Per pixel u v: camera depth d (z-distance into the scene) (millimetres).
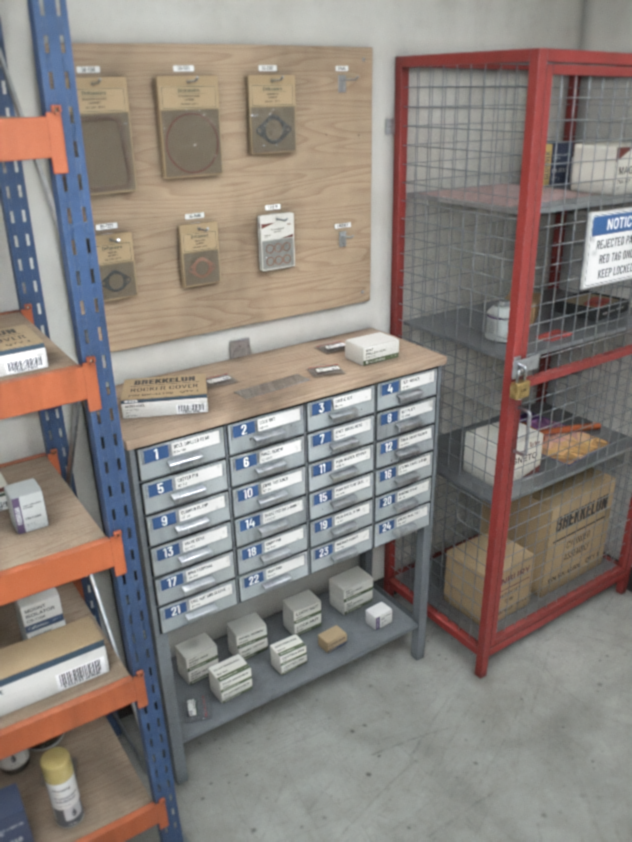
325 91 1856
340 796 1936
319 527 1935
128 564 1437
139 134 1633
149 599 1713
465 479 2243
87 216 1170
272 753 2070
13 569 1308
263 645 2229
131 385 1692
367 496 2000
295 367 1917
